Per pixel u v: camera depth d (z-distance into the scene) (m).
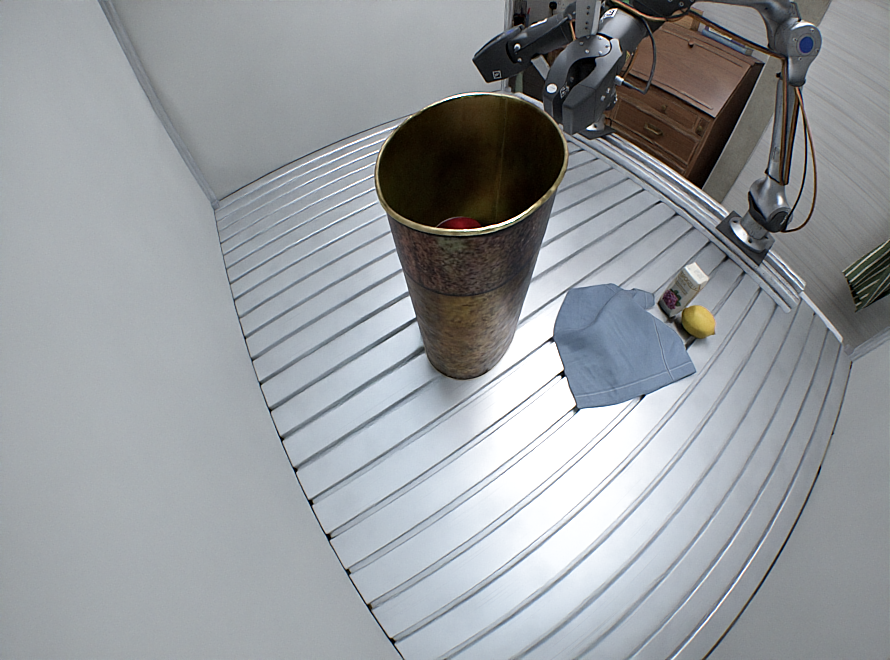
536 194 0.377
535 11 1.545
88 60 0.208
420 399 0.470
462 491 0.404
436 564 0.367
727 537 0.335
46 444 0.088
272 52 0.567
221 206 0.749
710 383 0.456
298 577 0.252
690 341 0.510
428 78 0.862
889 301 0.595
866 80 0.376
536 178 0.366
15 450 0.068
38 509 0.068
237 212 0.725
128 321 0.214
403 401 0.481
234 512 0.231
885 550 0.141
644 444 0.430
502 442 0.434
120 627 0.072
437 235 0.218
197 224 0.545
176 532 0.152
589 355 0.479
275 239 0.662
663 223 0.660
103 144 0.238
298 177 0.784
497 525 0.390
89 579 0.074
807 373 0.446
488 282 0.270
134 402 0.180
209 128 0.610
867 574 0.144
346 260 0.611
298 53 0.606
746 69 0.734
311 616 0.223
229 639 0.128
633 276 0.585
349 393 0.479
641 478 0.395
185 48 0.434
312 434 0.446
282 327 0.540
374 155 0.805
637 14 0.277
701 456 0.400
